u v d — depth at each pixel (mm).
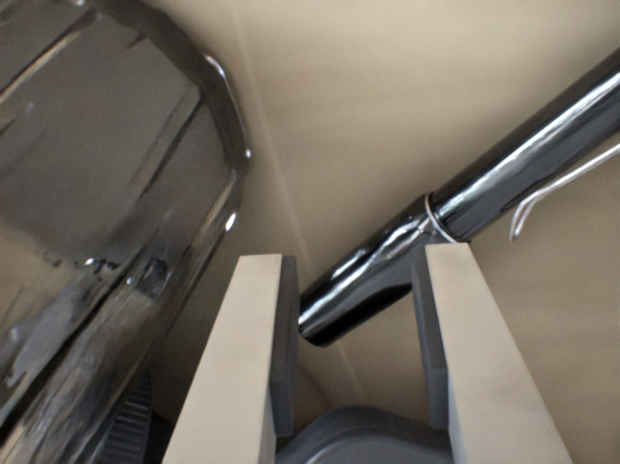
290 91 234
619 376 259
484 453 98
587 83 206
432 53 222
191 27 231
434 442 244
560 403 268
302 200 250
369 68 227
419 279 134
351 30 223
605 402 264
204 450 102
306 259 260
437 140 233
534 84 221
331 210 250
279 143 243
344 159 241
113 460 242
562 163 213
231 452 101
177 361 289
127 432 246
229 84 237
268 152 245
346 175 244
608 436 270
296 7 223
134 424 247
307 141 241
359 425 234
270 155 245
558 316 253
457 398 107
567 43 214
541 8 211
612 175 229
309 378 282
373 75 228
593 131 207
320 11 222
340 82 230
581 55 215
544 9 211
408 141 235
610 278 243
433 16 217
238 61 233
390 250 233
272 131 241
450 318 123
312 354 277
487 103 226
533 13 212
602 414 267
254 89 236
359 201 247
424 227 228
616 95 202
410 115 231
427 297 130
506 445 99
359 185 244
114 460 242
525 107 224
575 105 207
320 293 247
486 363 113
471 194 222
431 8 216
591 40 213
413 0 216
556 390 266
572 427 271
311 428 238
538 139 212
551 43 215
